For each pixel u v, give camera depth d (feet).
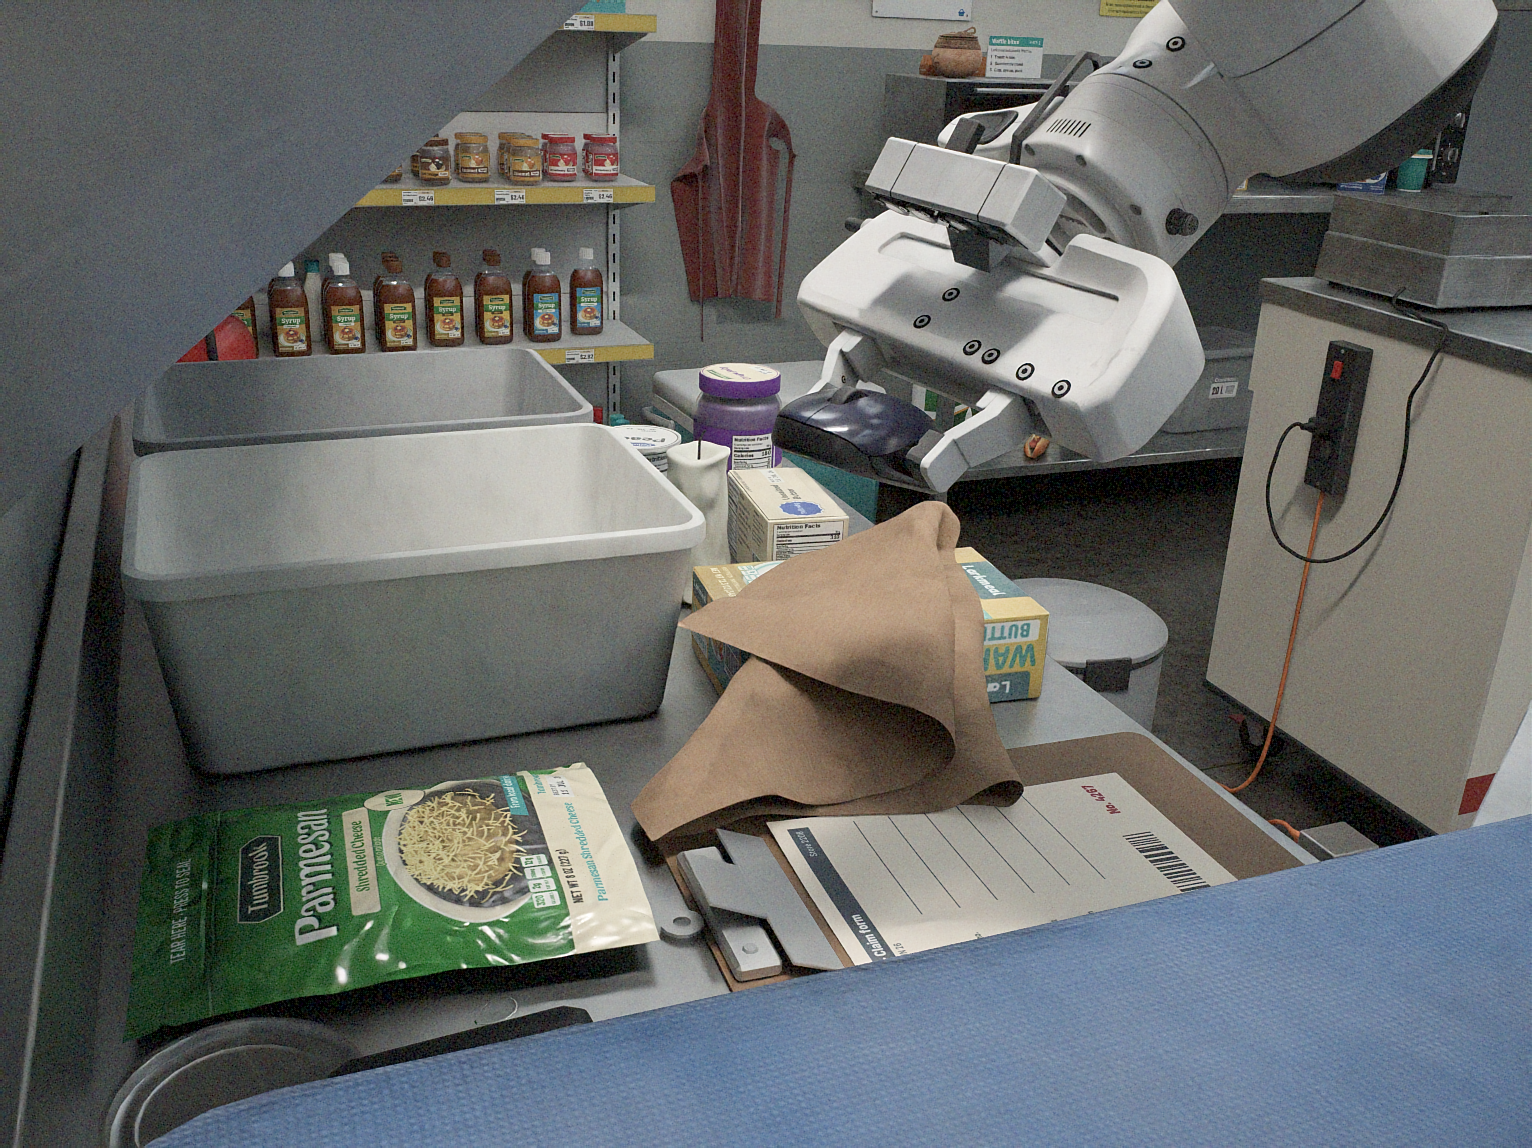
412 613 2.556
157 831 2.345
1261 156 1.991
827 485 12.047
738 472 3.715
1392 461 7.242
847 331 2.134
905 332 2.026
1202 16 1.811
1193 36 2.008
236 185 0.730
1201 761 8.812
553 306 11.314
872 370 2.142
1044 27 13.057
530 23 0.754
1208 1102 0.552
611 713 2.821
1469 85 1.776
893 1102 0.547
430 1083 0.547
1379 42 1.725
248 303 10.301
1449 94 1.760
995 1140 0.530
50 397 0.734
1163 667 10.096
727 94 12.069
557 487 3.315
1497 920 0.673
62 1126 1.556
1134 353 1.767
